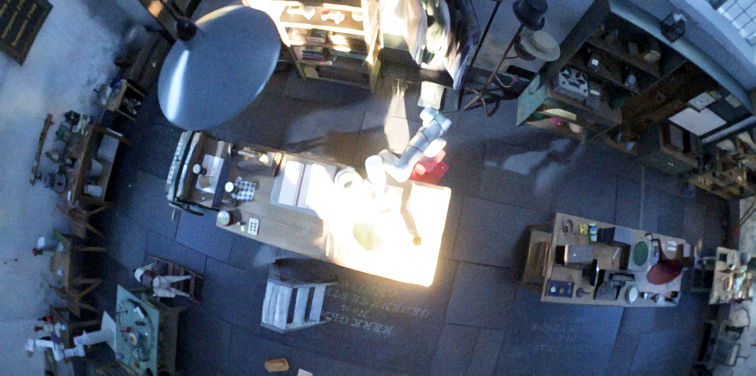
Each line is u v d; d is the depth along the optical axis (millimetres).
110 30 2704
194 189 2263
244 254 2973
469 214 3077
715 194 3088
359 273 2946
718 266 2117
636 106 2618
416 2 2039
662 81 2058
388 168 1830
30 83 1601
